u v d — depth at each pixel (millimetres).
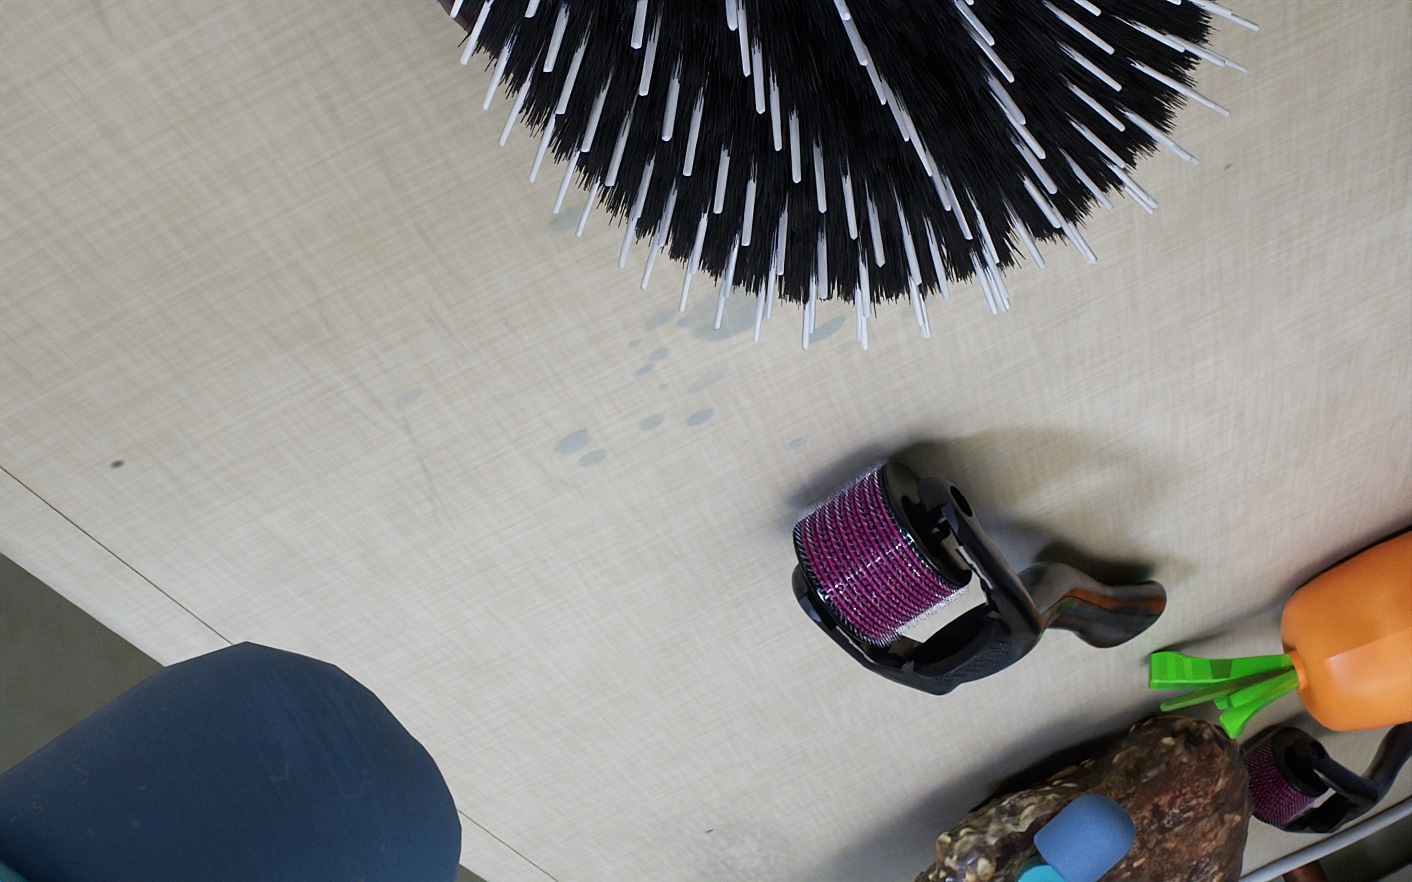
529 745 381
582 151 173
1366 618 461
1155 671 479
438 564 308
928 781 498
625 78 173
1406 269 355
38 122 198
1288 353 365
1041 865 479
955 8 179
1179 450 383
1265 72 280
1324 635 463
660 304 271
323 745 89
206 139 210
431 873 92
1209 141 290
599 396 285
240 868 85
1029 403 340
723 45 170
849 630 327
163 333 235
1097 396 348
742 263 209
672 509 322
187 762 87
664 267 264
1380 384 396
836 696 422
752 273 213
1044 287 308
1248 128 291
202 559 280
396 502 288
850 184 192
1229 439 388
